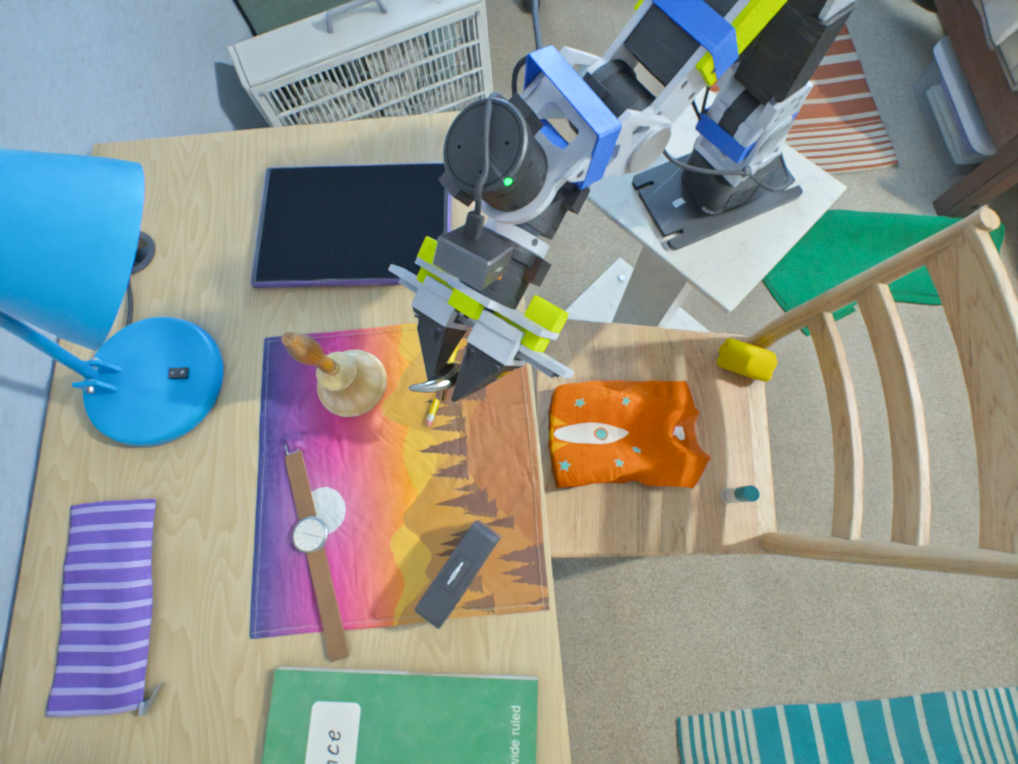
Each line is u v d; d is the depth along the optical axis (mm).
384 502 554
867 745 1117
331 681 498
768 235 691
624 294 1042
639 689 1161
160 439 563
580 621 1202
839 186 710
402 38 1020
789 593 1211
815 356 1371
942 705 1136
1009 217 1476
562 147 389
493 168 322
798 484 1280
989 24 1186
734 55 357
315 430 576
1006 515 476
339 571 535
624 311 1101
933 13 1689
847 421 680
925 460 571
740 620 1197
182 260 641
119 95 771
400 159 676
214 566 539
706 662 1174
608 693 1160
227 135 692
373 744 483
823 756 1113
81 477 568
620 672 1171
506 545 539
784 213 700
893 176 1520
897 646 1176
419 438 572
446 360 469
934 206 1485
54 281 283
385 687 496
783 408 1333
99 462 572
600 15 1713
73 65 691
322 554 536
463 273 344
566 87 338
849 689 1153
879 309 633
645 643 1187
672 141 736
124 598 516
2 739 499
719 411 869
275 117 1053
